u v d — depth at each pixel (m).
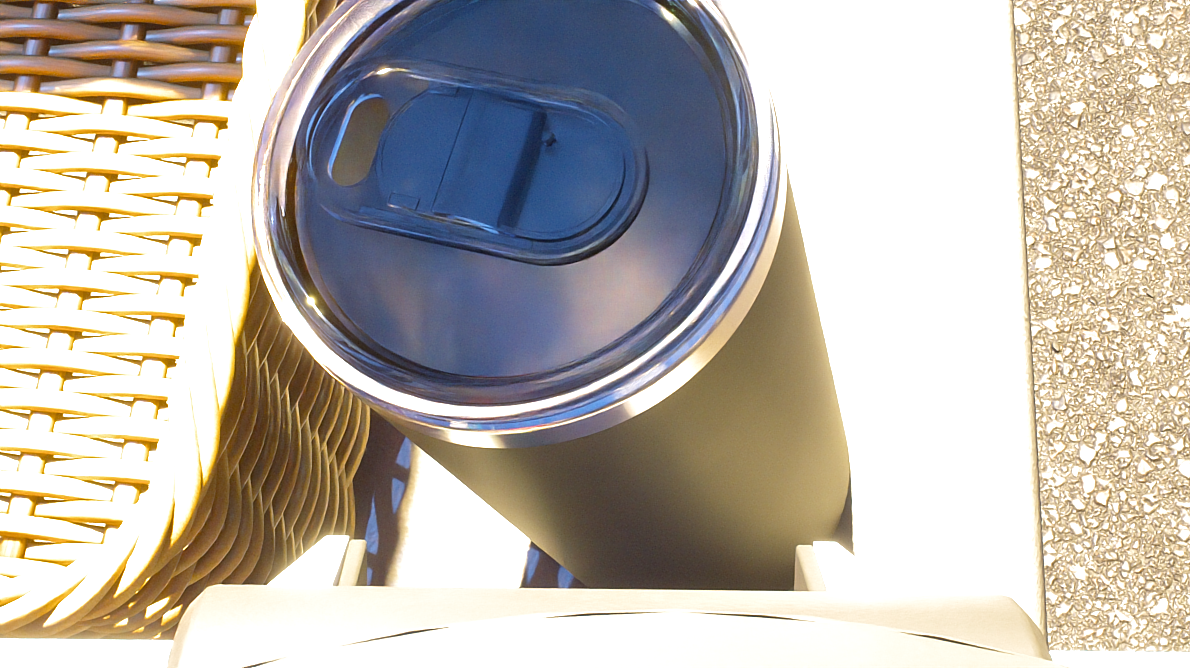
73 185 0.604
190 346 0.437
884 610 0.137
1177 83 1.347
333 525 0.530
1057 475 1.285
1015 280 0.548
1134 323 1.305
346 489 0.543
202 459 0.433
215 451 0.435
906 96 0.565
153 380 0.575
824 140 0.566
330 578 0.250
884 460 0.536
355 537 0.558
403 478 0.560
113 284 0.589
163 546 0.430
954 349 0.541
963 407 0.536
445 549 0.552
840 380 0.544
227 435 0.450
